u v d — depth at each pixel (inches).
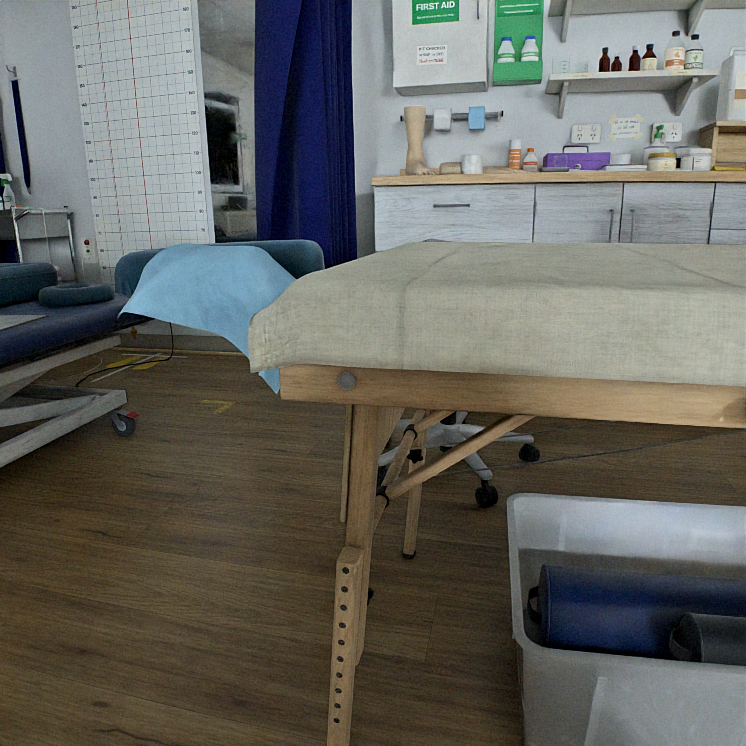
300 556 49.82
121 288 30.91
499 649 38.45
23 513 57.29
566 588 36.20
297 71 61.76
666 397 16.67
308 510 57.69
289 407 88.80
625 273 20.77
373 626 41.02
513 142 92.18
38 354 60.77
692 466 65.30
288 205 68.75
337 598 23.66
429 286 17.71
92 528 54.52
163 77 109.25
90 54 111.48
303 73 61.44
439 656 37.99
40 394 81.18
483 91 96.38
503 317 16.86
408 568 47.85
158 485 63.44
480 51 87.84
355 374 18.92
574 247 36.05
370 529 24.74
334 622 24.11
